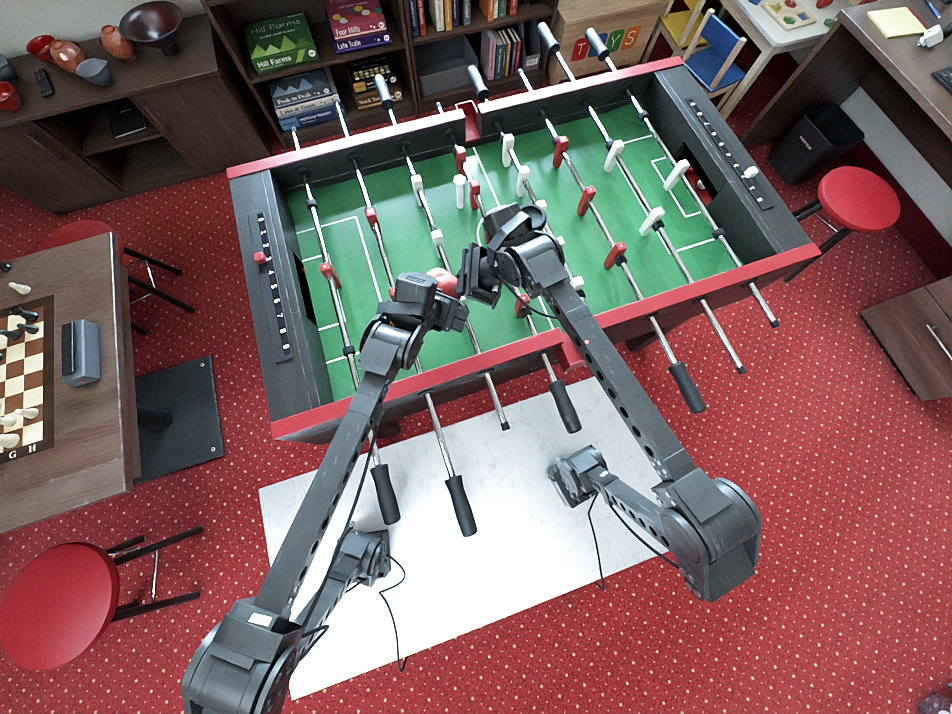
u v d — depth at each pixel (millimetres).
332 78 2067
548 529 914
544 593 871
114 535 1540
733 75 2031
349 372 967
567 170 1178
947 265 1914
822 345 1845
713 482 436
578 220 1121
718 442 1692
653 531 583
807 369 1805
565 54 2160
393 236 1095
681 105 1119
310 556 431
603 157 1197
